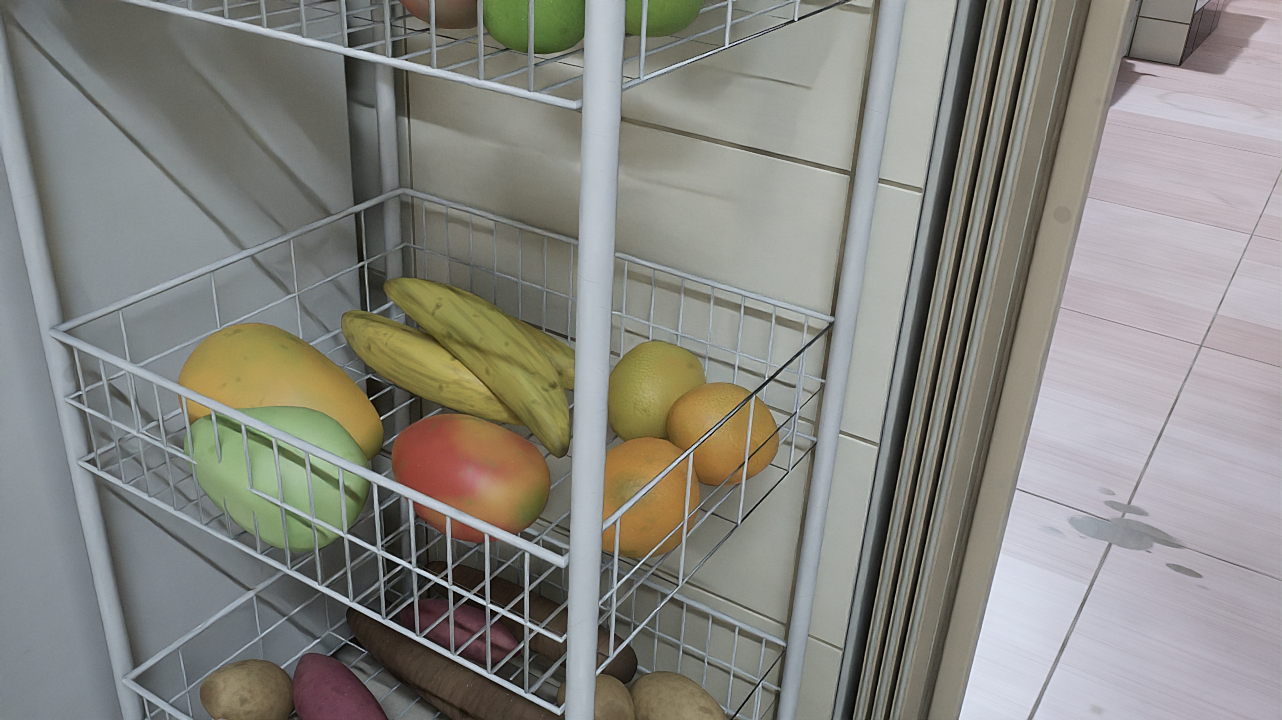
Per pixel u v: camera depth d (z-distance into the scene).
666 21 0.562
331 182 0.981
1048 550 1.442
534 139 0.943
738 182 0.858
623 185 0.914
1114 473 1.600
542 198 0.962
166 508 0.770
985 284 0.777
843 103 0.791
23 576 0.836
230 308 0.927
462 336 0.860
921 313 0.845
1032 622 1.324
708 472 0.792
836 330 0.824
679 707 0.978
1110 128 3.008
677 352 0.850
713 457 0.784
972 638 0.968
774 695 1.038
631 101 0.881
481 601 0.631
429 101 0.987
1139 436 1.688
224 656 1.040
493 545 1.165
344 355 1.058
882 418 0.871
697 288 0.914
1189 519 1.514
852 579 0.942
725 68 0.828
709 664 1.067
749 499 0.967
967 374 0.809
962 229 0.780
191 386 0.786
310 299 1.000
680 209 0.894
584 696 0.618
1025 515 1.504
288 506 0.695
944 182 0.796
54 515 0.843
